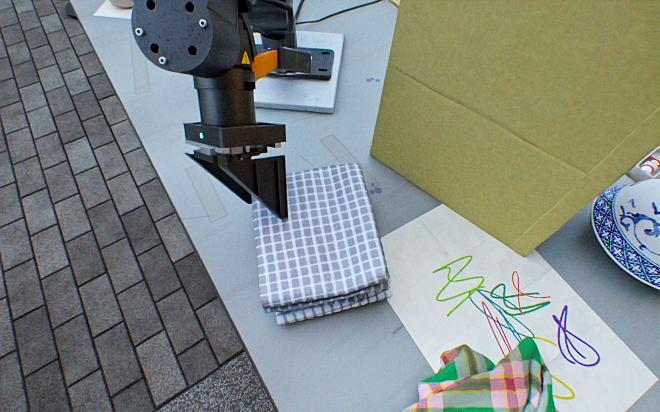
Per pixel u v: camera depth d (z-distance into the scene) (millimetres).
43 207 1314
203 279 1176
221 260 435
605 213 428
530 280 428
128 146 1478
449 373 352
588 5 236
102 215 1299
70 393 993
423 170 467
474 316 403
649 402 361
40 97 1626
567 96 282
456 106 364
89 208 1316
